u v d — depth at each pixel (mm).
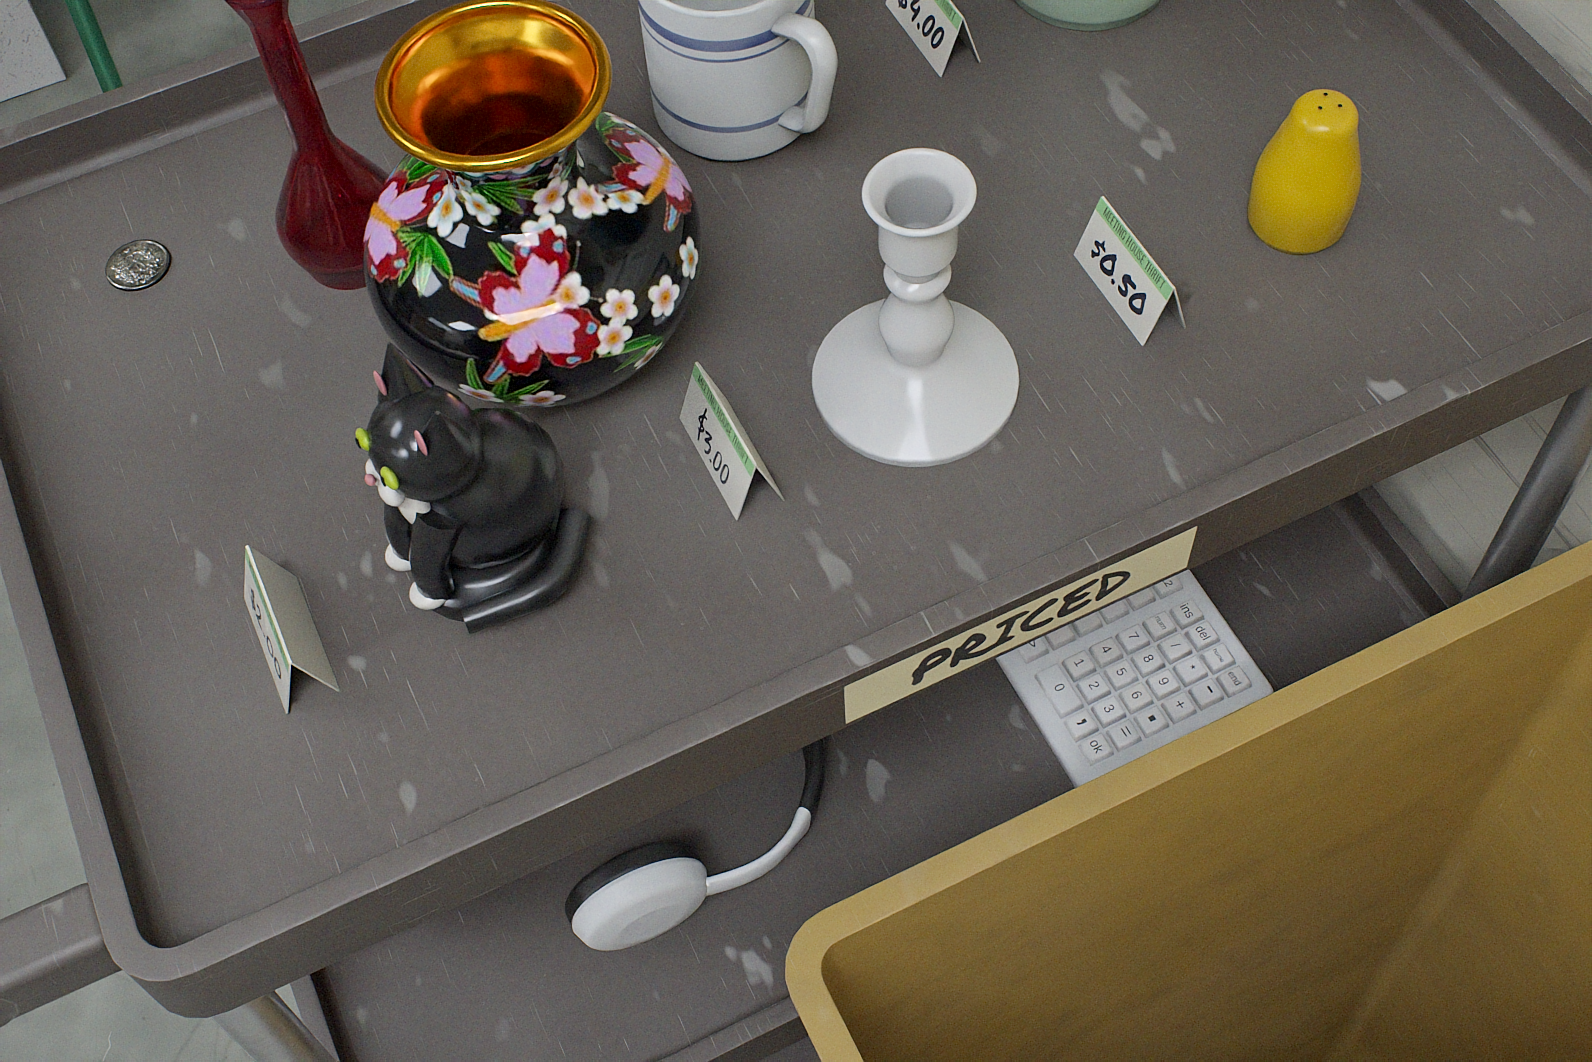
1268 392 794
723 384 810
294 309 845
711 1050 992
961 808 1092
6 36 2131
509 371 722
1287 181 803
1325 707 872
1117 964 1036
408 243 729
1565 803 1059
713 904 1066
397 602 757
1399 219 843
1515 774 1090
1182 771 852
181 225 876
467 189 703
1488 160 860
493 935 1062
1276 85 893
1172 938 1046
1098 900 936
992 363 797
